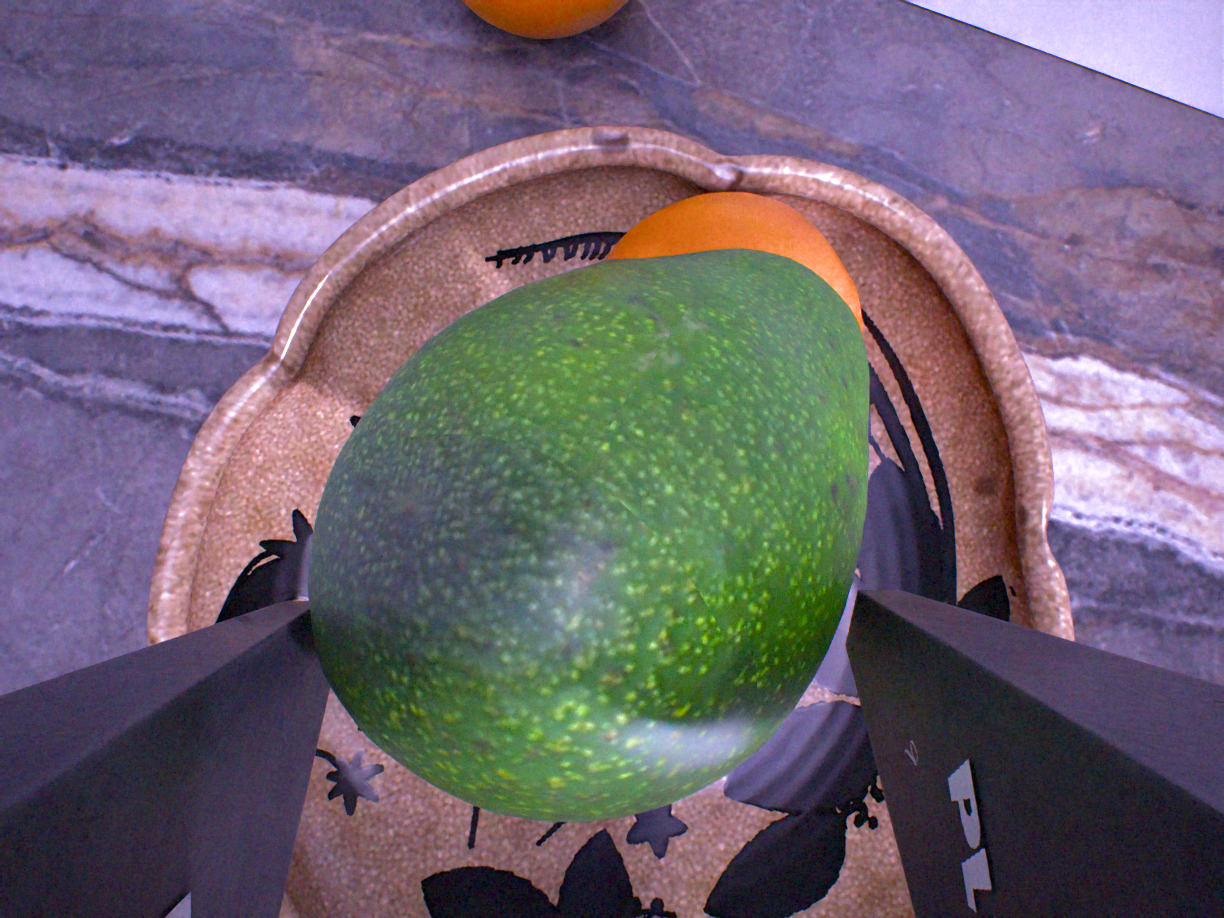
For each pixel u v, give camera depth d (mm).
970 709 93
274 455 284
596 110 331
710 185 274
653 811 282
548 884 276
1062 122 331
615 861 279
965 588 283
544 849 279
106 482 310
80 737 73
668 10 337
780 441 115
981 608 279
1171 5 294
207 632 111
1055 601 253
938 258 269
